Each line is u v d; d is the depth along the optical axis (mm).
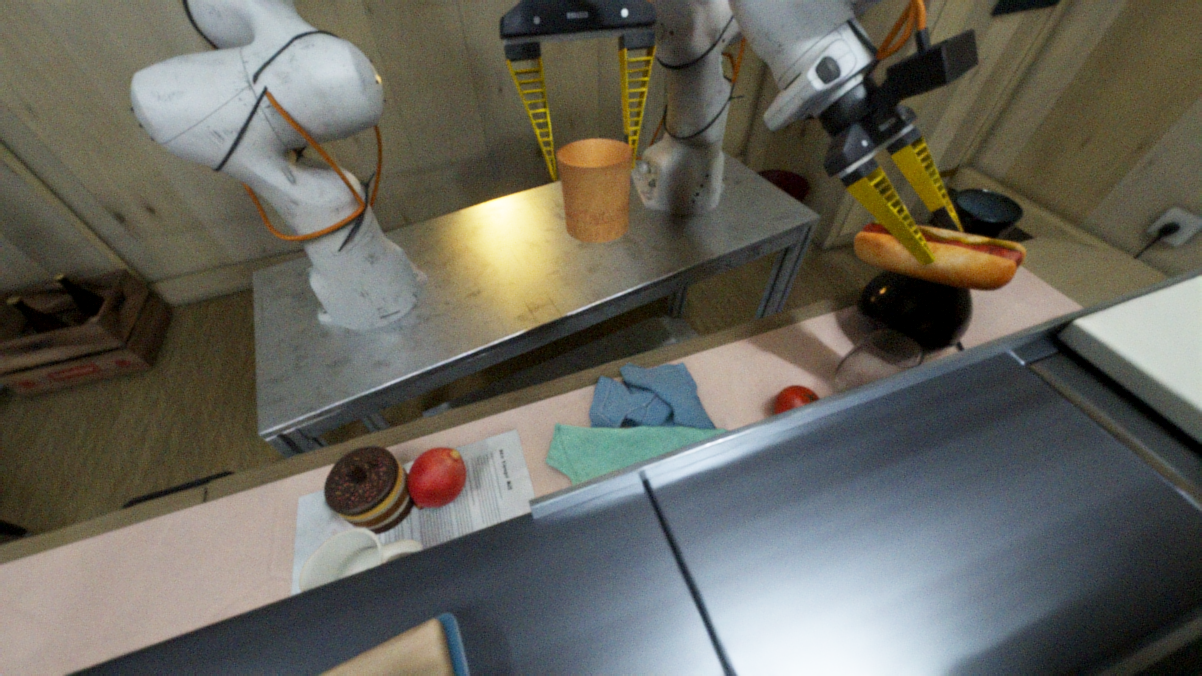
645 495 254
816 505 247
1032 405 283
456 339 731
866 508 245
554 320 754
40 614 524
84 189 1538
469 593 224
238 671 206
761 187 993
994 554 229
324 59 513
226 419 1537
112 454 1463
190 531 580
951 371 302
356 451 563
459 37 1581
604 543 238
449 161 1874
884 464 261
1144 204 1462
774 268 1038
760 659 203
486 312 768
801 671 200
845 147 448
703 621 214
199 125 493
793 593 220
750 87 2086
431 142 1797
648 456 619
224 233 1785
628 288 796
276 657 209
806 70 441
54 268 1677
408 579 229
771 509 246
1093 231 1599
